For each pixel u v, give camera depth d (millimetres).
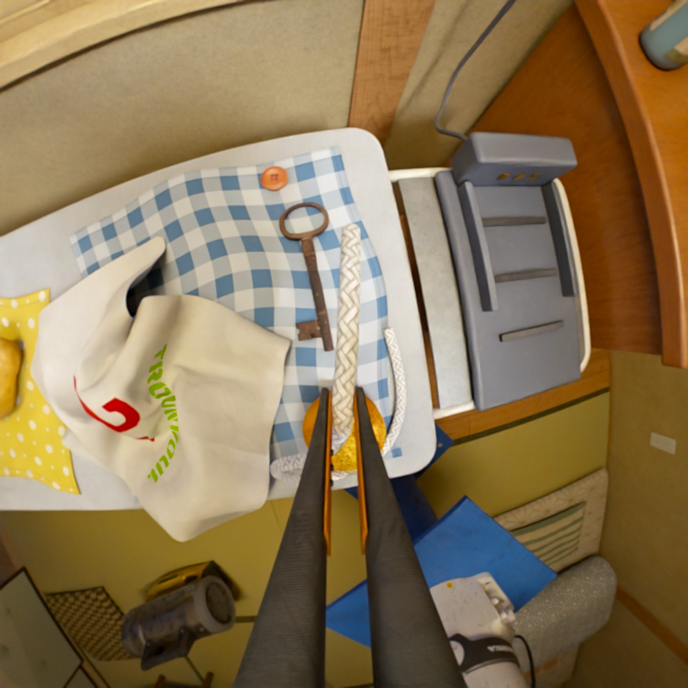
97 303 236
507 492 1164
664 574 821
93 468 255
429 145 550
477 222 247
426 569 376
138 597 1106
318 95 359
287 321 256
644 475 972
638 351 257
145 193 235
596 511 1139
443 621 323
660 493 884
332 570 1143
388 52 280
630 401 1050
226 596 991
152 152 386
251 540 1108
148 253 240
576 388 1146
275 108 370
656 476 909
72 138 287
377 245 255
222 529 1096
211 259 247
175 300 215
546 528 1057
